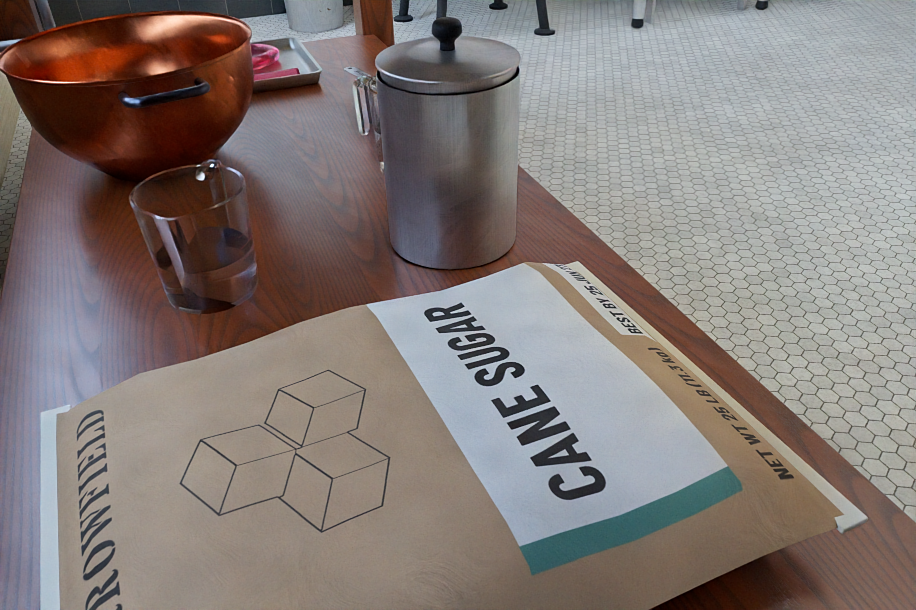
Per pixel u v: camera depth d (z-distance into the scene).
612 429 0.493
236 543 0.426
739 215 1.366
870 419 0.935
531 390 0.518
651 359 0.561
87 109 0.884
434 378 0.531
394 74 0.720
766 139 1.639
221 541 0.427
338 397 0.522
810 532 0.478
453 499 0.443
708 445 0.482
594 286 0.659
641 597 0.439
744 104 1.811
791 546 0.524
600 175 1.515
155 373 0.564
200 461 0.472
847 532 0.533
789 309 1.127
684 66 2.051
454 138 0.735
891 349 1.045
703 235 1.311
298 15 2.392
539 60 2.126
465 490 0.448
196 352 0.720
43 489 0.524
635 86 1.932
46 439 0.564
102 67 1.119
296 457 0.477
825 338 1.068
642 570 0.441
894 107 1.771
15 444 0.625
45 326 0.761
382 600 0.399
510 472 0.461
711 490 0.461
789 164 1.534
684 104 1.821
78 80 1.097
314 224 0.920
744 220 1.350
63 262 0.862
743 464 0.476
